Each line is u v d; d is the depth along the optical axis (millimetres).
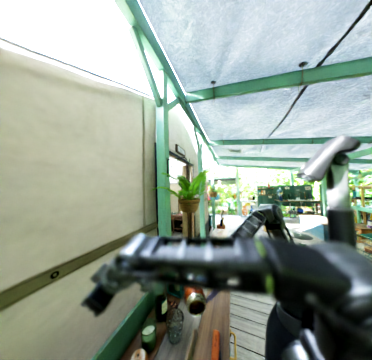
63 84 534
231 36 890
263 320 1275
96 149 673
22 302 394
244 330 1192
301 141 2490
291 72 1138
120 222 801
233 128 2374
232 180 6476
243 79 1297
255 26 819
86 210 608
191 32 907
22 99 418
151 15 837
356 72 953
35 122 448
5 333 356
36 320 419
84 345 551
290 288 135
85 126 620
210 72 1247
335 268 139
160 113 1074
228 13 771
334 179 329
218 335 515
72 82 568
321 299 131
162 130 1058
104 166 715
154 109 1243
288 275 133
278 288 139
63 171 524
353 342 135
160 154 1057
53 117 496
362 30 758
